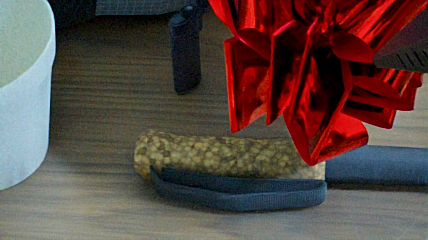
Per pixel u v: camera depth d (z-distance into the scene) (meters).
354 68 0.487
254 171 0.577
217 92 0.658
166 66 0.678
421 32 0.410
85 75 0.674
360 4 0.528
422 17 0.419
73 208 0.588
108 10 0.683
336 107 0.465
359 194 0.589
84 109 0.650
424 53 0.413
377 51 0.445
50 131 0.636
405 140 0.621
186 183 0.581
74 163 0.615
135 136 0.630
